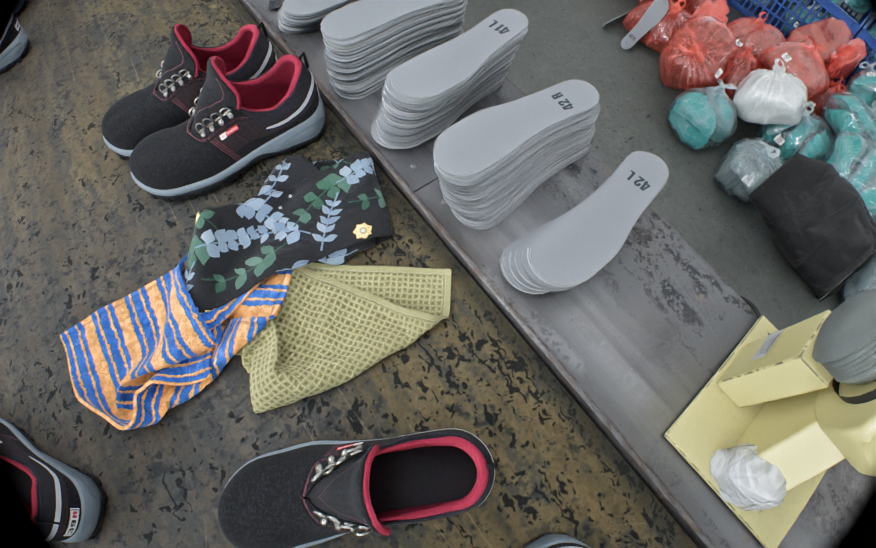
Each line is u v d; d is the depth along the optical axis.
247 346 0.504
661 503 0.478
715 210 1.567
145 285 0.553
